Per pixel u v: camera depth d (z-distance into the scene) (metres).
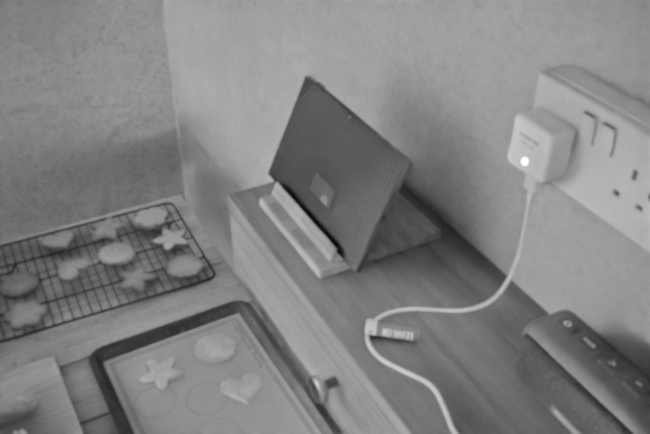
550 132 0.589
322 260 0.792
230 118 1.451
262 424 1.071
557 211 0.698
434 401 0.657
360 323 0.734
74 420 1.057
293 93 1.156
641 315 0.639
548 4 0.638
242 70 1.324
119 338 1.212
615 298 0.661
